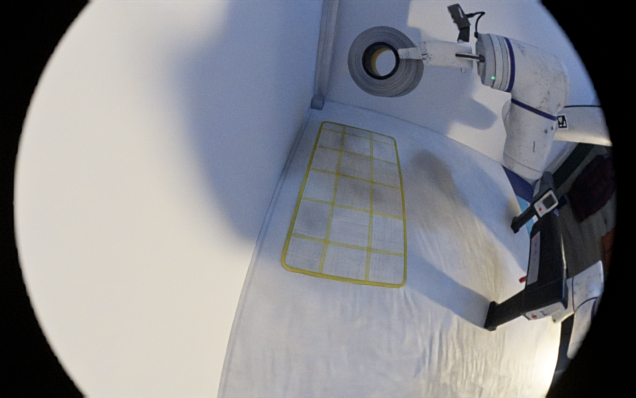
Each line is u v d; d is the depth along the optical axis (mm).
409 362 205
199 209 131
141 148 63
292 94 314
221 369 179
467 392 139
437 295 271
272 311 248
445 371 183
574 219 504
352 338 233
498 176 500
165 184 88
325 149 437
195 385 105
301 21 215
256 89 173
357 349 222
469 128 504
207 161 129
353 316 253
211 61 90
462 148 546
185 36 58
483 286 276
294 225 326
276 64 198
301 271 284
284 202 353
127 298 56
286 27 177
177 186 100
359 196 371
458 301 262
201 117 106
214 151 135
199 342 132
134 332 54
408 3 245
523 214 333
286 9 151
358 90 529
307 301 262
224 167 158
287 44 205
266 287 267
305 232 320
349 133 482
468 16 110
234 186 187
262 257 293
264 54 158
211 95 107
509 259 311
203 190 132
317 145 442
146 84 51
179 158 96
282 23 161
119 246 55
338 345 226
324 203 355
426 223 355
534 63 66
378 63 434
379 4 274
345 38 389
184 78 75
